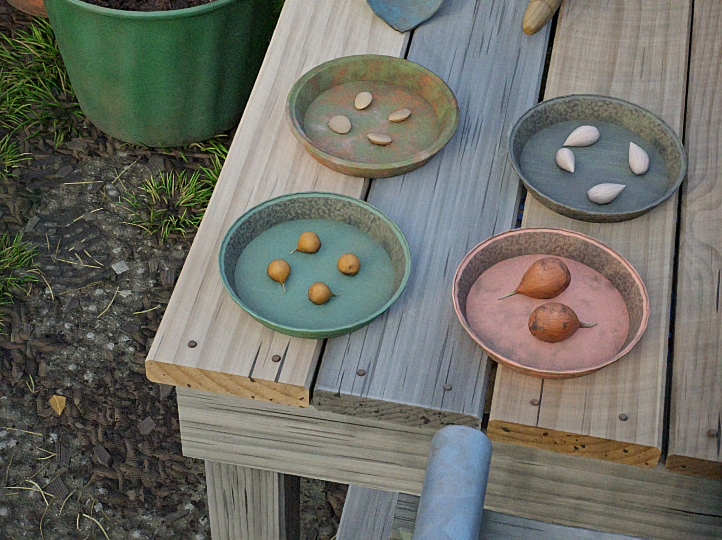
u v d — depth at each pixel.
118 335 2.057
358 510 1.560
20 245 2.159
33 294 2.106
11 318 2.073
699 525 1.024
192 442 1.072
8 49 2.488
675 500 1.009
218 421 1.047
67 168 2.286
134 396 1.984
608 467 0.998
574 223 1.102
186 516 1.854
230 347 1.010
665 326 1.034
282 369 0.997
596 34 1.264
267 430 1.044
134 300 2.103
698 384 1.001
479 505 0.763
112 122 2.297
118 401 1.977
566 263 1.069
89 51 2.177
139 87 2.207
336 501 1.877
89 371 2.011
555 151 1.153
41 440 1.928
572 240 1.067
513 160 1.120
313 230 1.085
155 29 2.110
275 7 2.562
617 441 0.964
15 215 2.215
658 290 1.057
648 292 1.056
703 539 1.035
